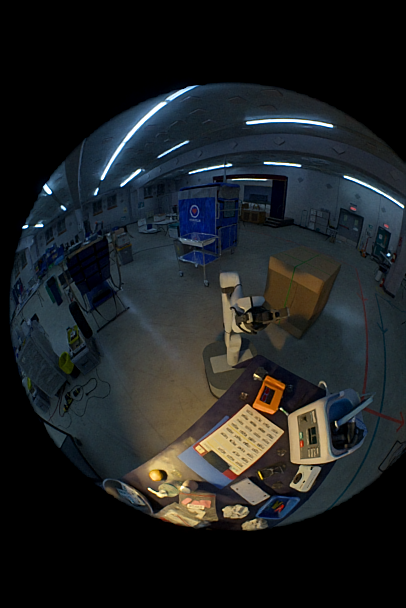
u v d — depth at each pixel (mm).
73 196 2243
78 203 3677
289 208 8180
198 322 1988
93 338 1587
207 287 2600
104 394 1049
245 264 3330
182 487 206
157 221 5292
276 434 471
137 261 3548
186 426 1016
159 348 1637
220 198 2495
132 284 2667
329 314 2181
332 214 6645
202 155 4072
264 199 6638
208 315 2093
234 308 665
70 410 653
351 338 1790
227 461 377
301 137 1951
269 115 1197
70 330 1105
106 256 1276
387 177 1077
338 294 2646
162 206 12204
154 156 3769
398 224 3680
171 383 1331
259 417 540
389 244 4871
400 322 2014
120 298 2318
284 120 1227
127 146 1762
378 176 1321
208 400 1237
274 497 188
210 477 309
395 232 4141
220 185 2330
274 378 689
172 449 399
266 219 7376
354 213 5628
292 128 1645
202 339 1784
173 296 2389
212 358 1257
